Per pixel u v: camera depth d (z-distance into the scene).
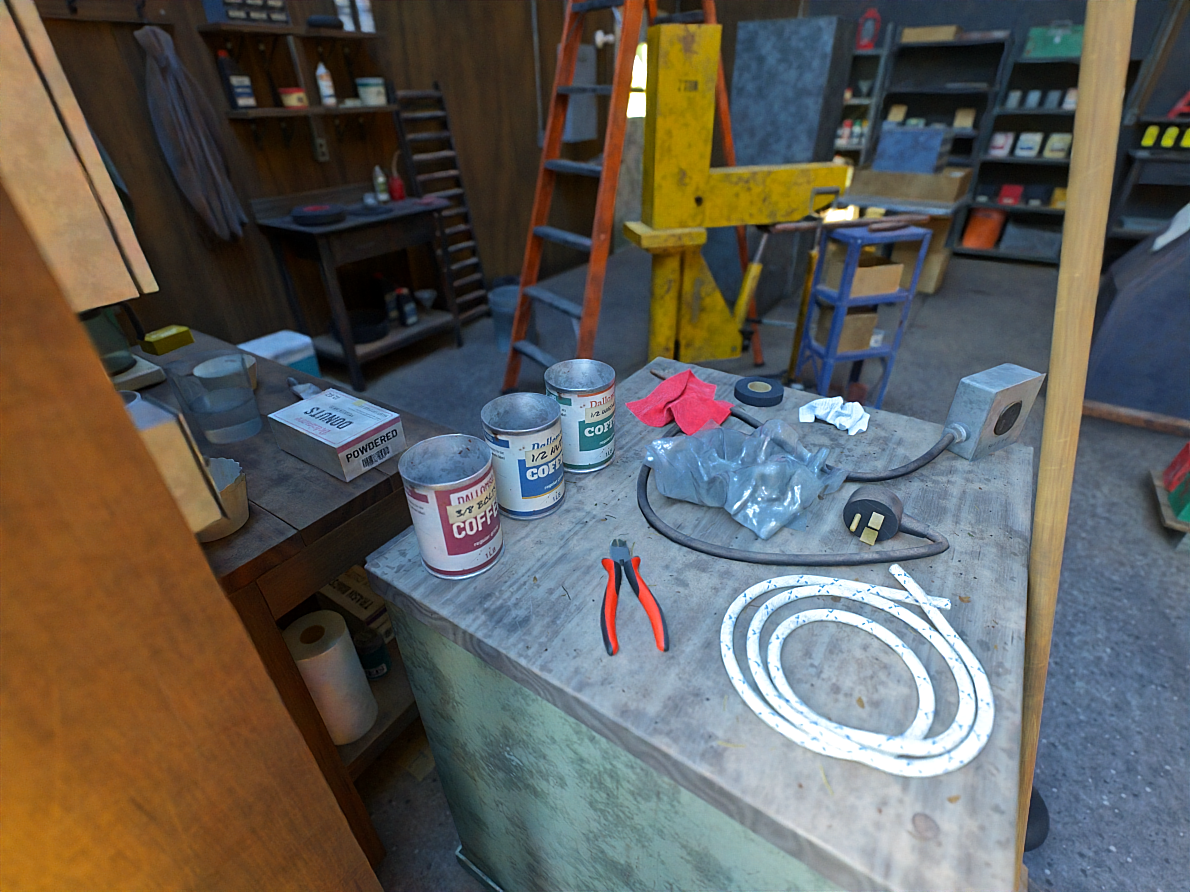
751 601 0.633
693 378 1.079
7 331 0.265
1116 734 1.515
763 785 0.467
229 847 0.461
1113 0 0.427
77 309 0.542
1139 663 1.697
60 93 0.491
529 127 4.409
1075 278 0.514
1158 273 2.589
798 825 0.441
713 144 6.684
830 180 2.542
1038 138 4.872
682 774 0.495
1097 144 0.467
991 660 0.564
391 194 3.463
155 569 0.350
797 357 2.554
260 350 2.954
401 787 1.424
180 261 2.758
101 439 0.308
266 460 1.015
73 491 0.304
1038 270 5.191
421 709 0.846
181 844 0.423
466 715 0.751
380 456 0.997
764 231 2.631
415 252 3.873
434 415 3.042
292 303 3.230
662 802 0.557
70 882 0.363
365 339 3.299
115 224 0.548
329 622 1.111
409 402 3.172
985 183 5.451
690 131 2.275
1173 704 1.585
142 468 0.328
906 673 0.553
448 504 0.605
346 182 3.328
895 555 0.658
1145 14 4.450
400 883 1.252
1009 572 0.665
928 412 2.998
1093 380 2.905
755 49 3.934
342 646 1.087
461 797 0.945
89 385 0.296
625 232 2.604
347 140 3.260
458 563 0.651
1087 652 1.732
